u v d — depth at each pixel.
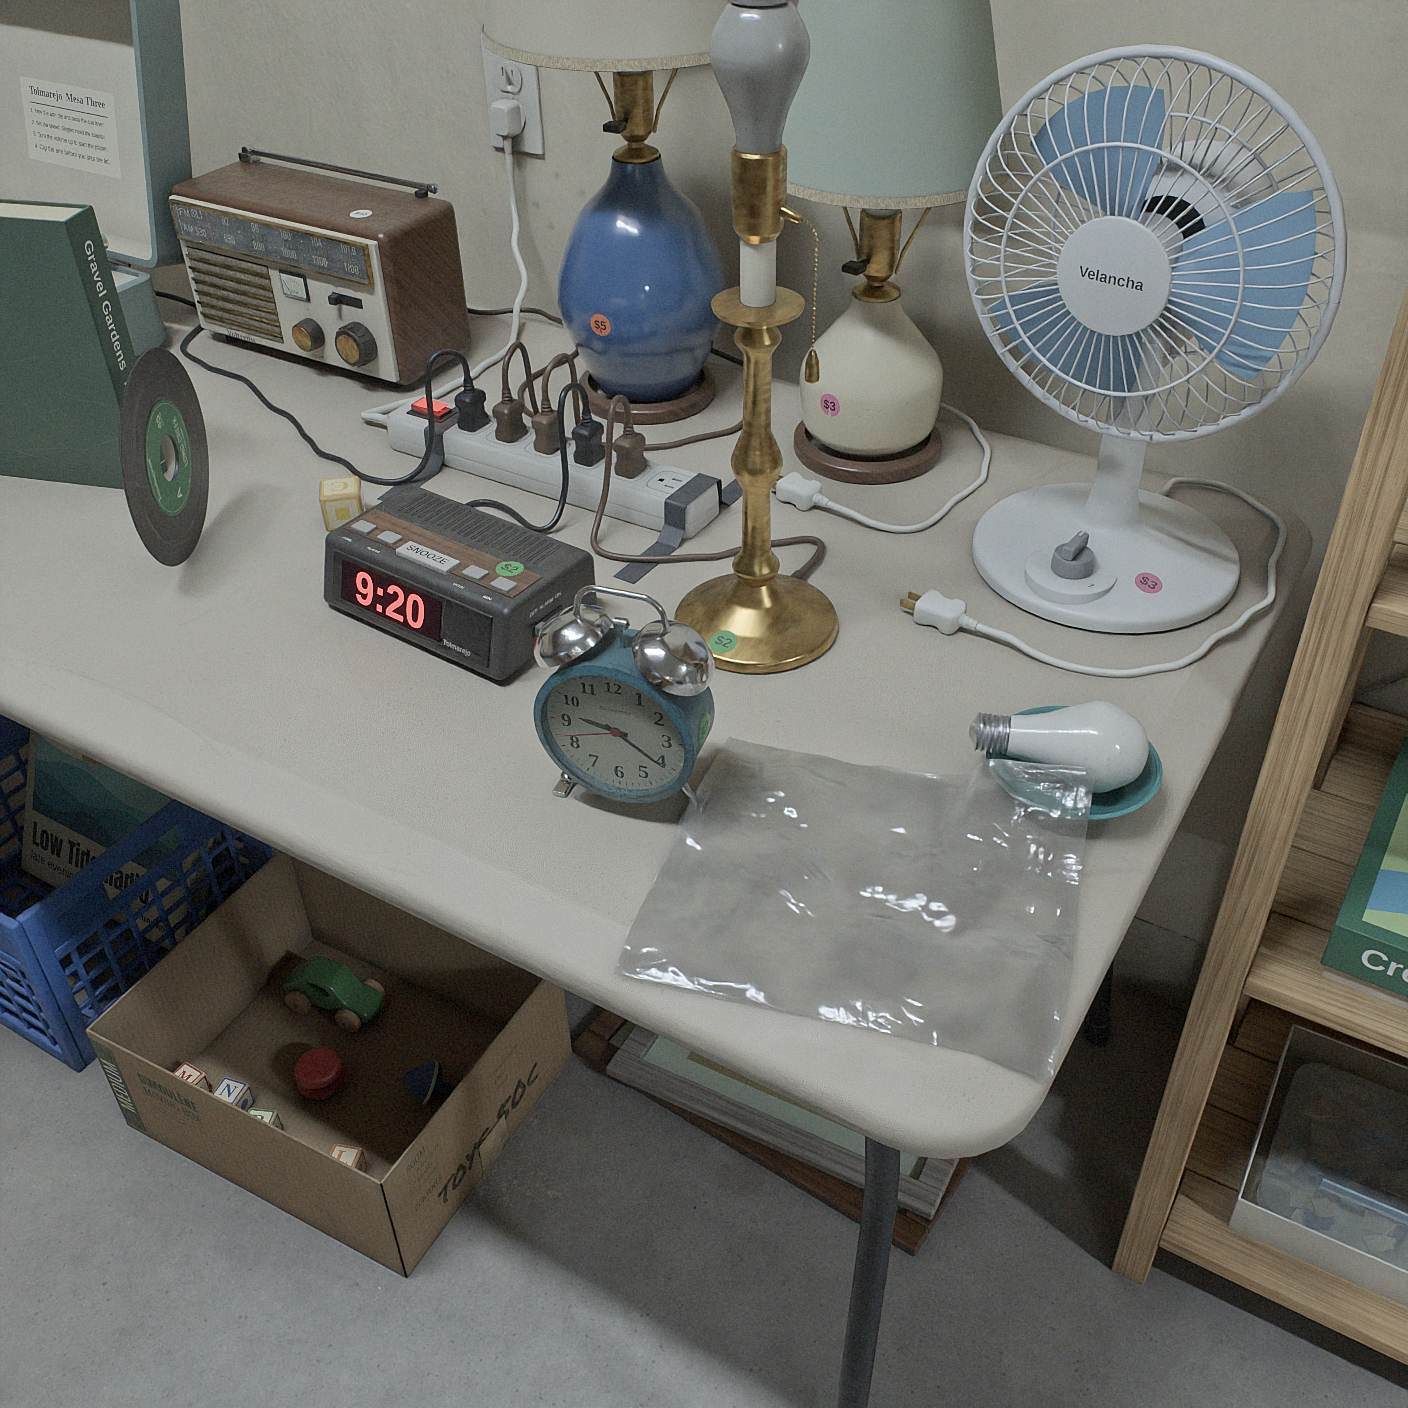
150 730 1.007
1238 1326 1.400
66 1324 1.425
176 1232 1.503
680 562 1.159
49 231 1.126
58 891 1.558
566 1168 1.555
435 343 1.418
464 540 1.075
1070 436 1.376
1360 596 0.917
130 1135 1.599
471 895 0.878
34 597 1.136
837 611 1.099
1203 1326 1.401
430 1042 1.689
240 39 1.666
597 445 1.218
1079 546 1.073
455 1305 1.433
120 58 1.452
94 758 1.029
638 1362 1.383
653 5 1.081
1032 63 1.206
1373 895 1.131
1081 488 1.198
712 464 1.288
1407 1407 1.335
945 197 1.071
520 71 1.476
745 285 0.911
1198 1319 1.406
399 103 1.592
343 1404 1.356
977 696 1.012
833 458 1.257
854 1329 1.072
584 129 1.480
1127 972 1.723
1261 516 1.198
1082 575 1.078
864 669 1.040
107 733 1.015
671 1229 1.494
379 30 1.552
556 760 0.903
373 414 1.347
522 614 1.015
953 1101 0.751
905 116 1.041
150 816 1.779
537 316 1.654
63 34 1.482
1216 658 1.050
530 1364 1.383
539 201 1.562
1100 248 0.929
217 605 1.122
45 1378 1.382
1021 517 1.157
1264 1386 1.353
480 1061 1.464
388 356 1.382
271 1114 1.570
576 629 0.848
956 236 1.326
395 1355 1.393
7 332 1.196
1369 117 1.095
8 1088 1.653
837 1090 0.764
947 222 1.324
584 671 0.848
